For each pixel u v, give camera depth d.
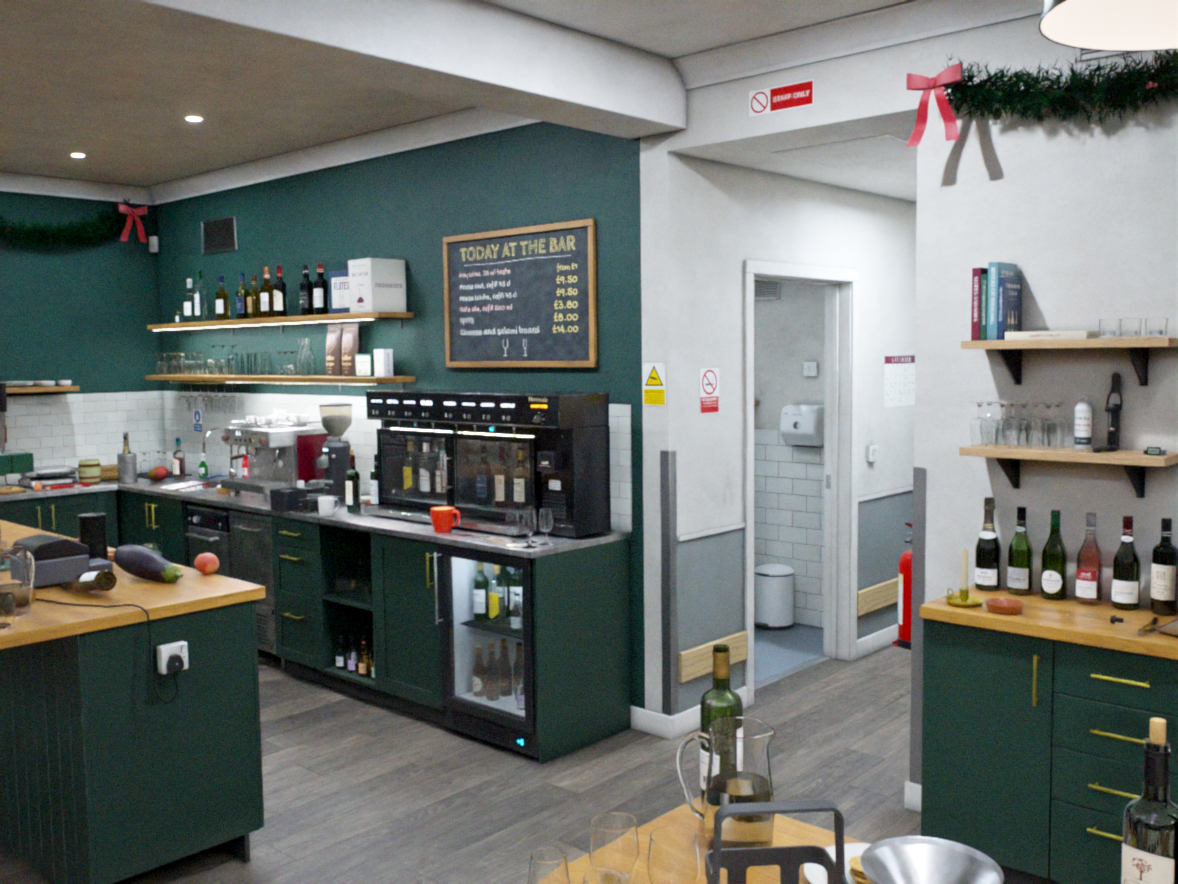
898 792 4.271
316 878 3.630
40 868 3.631
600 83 4.207
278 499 5.764
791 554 6.932
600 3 3.791
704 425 4.988
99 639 3.341
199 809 3.611
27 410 7.257
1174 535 3.447
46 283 7.321
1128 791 3.173
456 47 3.672
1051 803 3.327
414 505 5.459
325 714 5.292
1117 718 3.180
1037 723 3.340
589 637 4.798
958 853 1.404
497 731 4.780
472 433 5.329
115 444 7.703
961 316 3.866
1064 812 3.302
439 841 3.894
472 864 3.715
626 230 4.882
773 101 4.323
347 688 5.625
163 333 7.888
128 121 5.576
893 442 6.364
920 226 3.947
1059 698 3.289
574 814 4.107
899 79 3.963
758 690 5.577
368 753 4.765
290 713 5.313
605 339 5.011
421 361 5.922
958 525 3.926
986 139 3.764
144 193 7.728
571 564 4.691
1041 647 3.316
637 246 4.846
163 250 7.803
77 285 7.472
